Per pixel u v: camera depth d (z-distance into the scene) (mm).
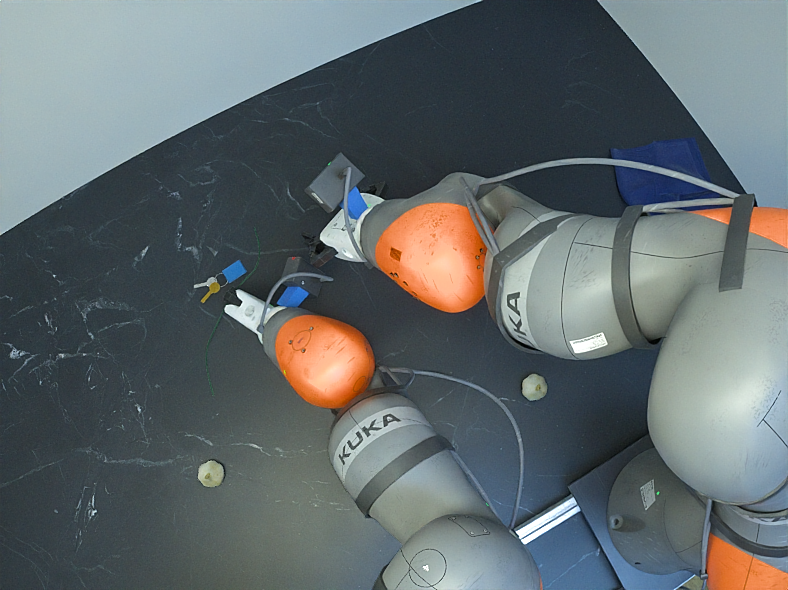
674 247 426
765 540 497
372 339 1097
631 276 446
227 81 1152
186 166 1196
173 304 1118
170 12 909
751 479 337
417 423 699
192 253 1145
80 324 1109
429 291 646
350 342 800
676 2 1073
